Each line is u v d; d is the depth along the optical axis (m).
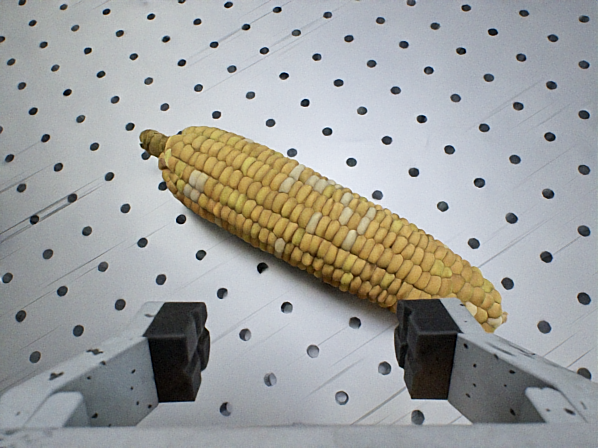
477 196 0.204
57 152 0.237
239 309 0.196
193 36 0.258
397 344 0.096
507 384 0.070
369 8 0.252
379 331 0.187
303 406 0.179
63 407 0.059
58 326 0.201
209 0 0.267
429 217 0.203
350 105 0.229
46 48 0.266
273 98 0.236
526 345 0.179
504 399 0.071
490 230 0.198
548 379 0.064
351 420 0.175
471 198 0.204
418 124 0.221
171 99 0.242
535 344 0.179
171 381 0.083
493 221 0.199
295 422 0.188
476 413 0.078
